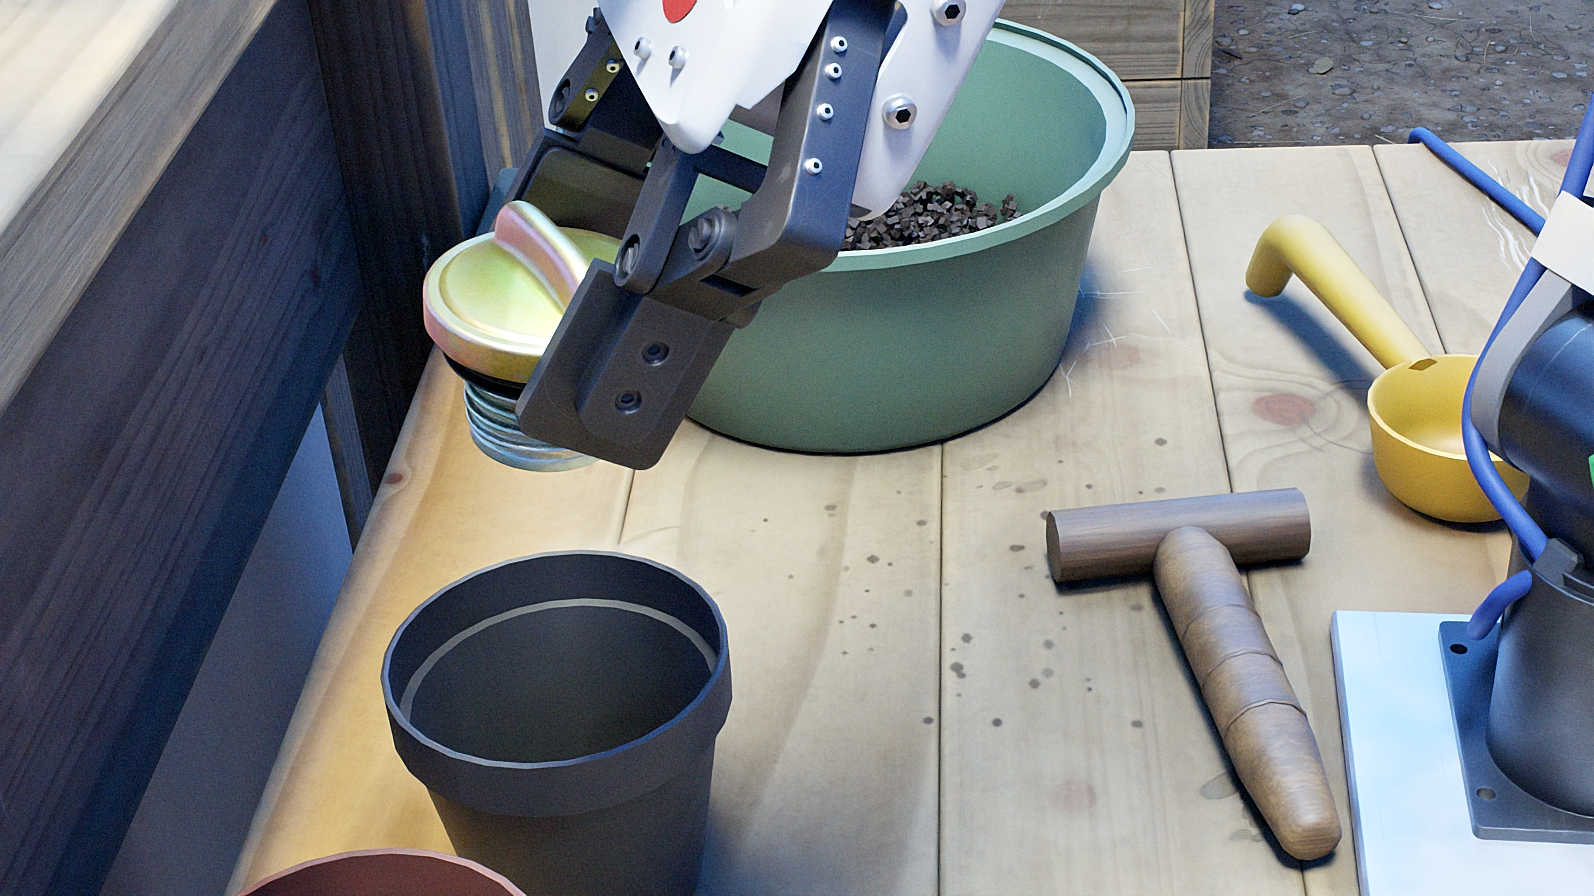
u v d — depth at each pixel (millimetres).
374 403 1098
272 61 920
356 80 998
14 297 279
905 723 730
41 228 287
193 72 344
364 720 749
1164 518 774
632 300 427
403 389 1092
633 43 429
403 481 870
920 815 693
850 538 819
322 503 1216
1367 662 726
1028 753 714
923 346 827
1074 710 730
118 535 747
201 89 347
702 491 851
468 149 1057
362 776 725
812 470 859
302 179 959
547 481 864
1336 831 653
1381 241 983
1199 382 895
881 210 416
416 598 805
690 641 659
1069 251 849
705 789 643
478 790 598
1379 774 681
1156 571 764
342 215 1019
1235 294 952
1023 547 805
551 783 592
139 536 766
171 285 800
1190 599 738
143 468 771
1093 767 707
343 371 1551
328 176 998
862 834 688
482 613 671
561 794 594
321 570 1213
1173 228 1005
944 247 787
